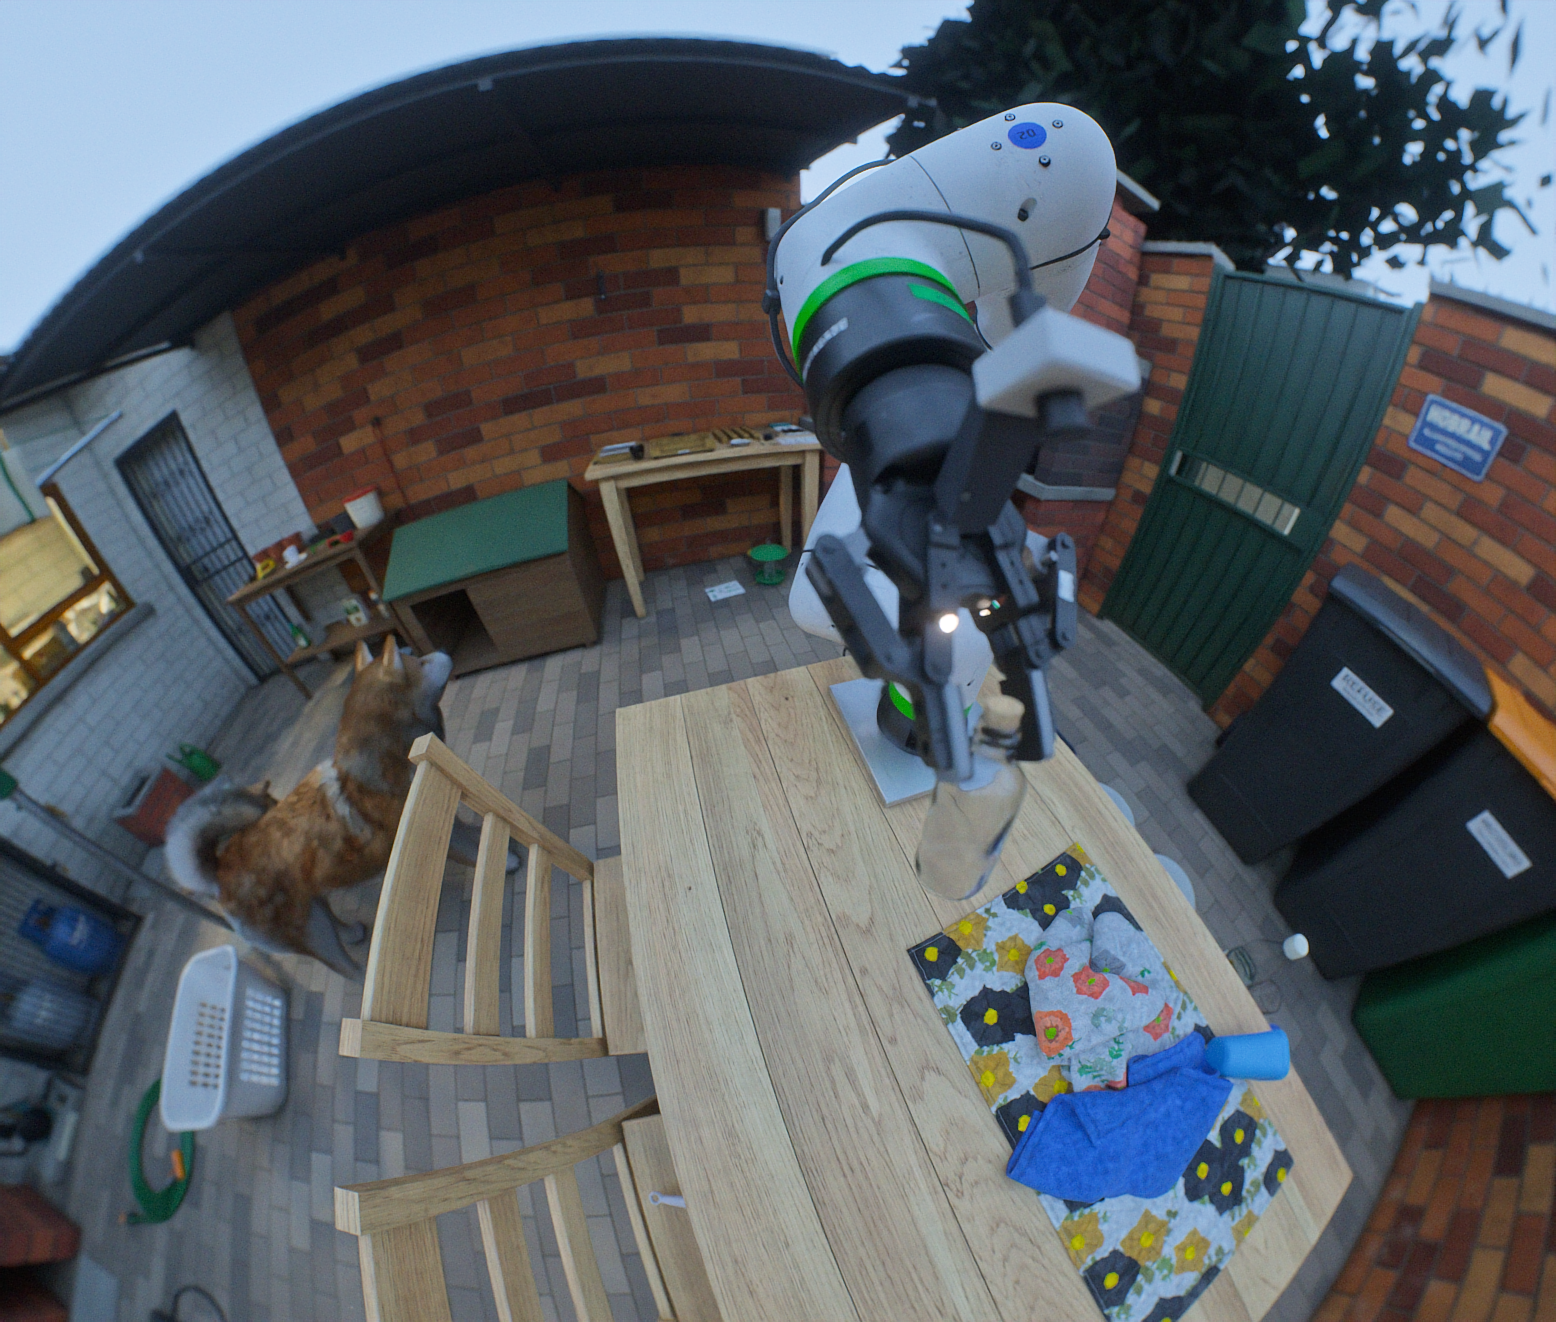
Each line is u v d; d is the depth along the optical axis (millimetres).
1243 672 1279
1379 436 468
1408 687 376
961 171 113
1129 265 1070
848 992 369
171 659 1029
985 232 81
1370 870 445
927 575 145
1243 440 1029
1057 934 368
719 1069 307
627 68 386
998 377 91
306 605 1702
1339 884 540
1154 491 1549
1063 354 70
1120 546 1851
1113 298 1189
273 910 453
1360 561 670
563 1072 676
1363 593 488
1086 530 1915
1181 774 1274
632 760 614
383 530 1589
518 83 329
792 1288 129
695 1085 292
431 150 453
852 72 456
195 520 1051
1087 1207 144
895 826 525
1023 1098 254
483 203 924
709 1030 338
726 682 1772
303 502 1368
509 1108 572
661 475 1725
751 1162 233
